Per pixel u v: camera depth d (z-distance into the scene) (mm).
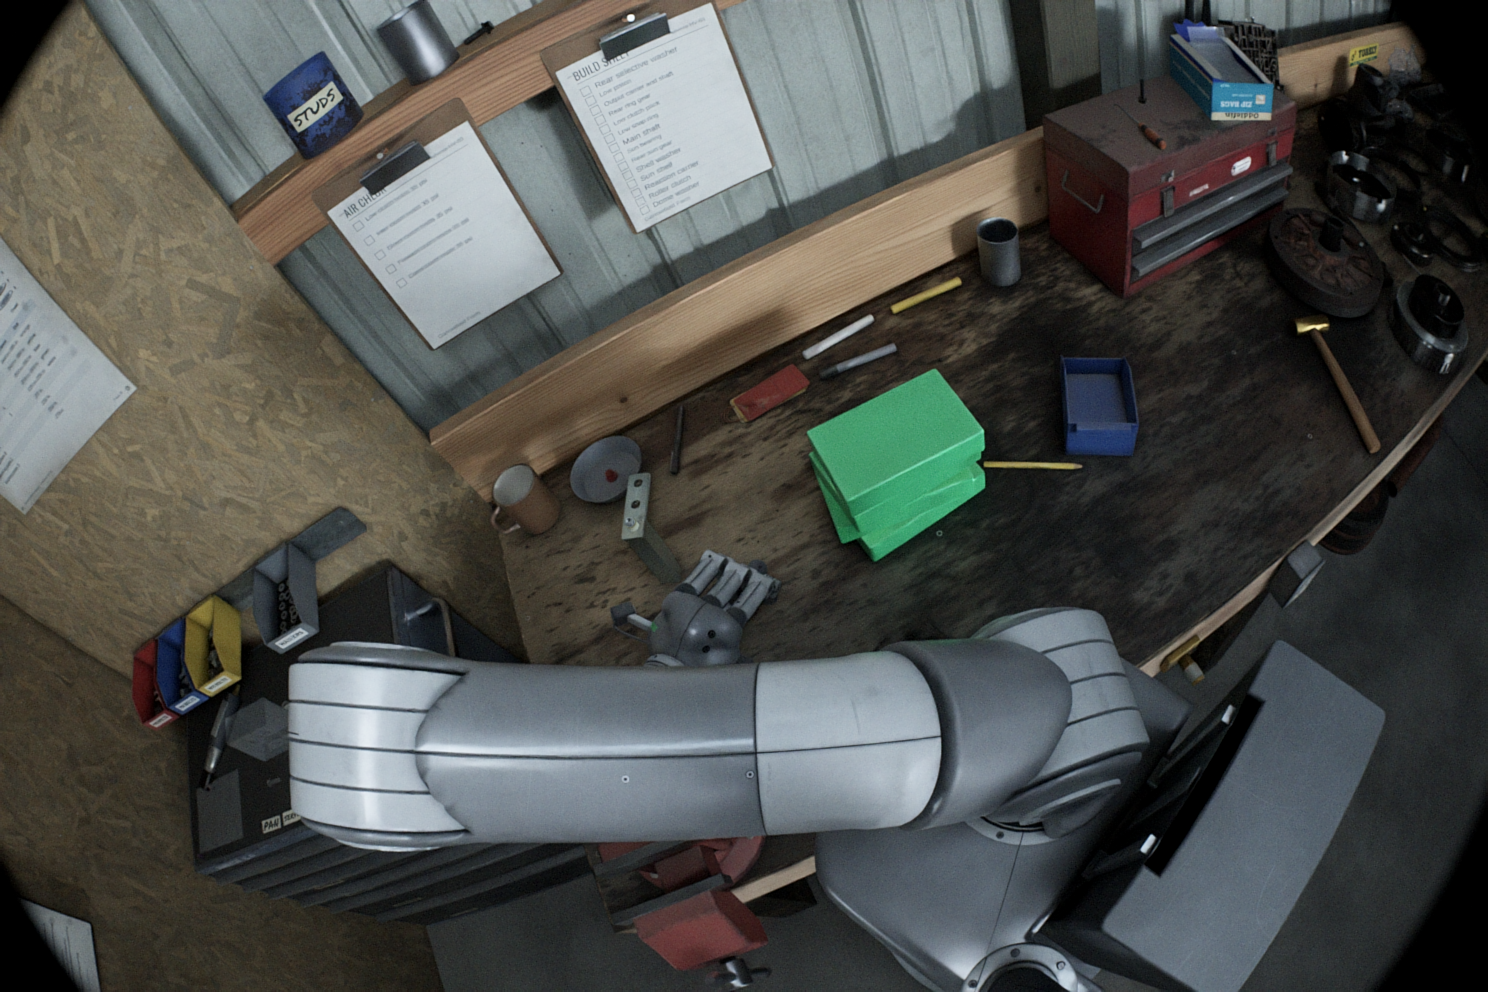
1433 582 1362
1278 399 931
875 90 1136
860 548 1040
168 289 768
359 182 802
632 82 850
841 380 1217
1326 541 1563
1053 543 949
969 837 497
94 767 987
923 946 459
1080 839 466
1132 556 898
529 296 1204
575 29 774
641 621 816
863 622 978
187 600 1156
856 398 1187
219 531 1087
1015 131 1276
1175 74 1004
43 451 796
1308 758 288
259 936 1175
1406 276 938
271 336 900
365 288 1054
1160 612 843
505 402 1160
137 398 847
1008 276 1206
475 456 1215
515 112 953
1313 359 940
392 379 1196
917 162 1264
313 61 740
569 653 1089
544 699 329
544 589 1169
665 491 1202
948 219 1212
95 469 879
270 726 1152
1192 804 604
